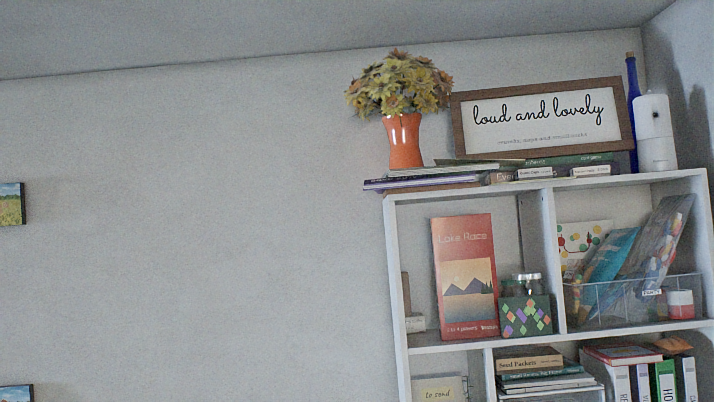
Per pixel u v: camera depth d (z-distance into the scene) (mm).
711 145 1699
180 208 2006
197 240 2001
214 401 1973
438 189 1660
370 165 2017
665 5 1843
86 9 1510
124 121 2020
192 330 1985
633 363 1631
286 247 2001
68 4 1470
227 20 1675
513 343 1642
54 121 2019
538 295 1657
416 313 1959
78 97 2024
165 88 2027
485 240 1718
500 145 1805
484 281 1712
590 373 1817
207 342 1983
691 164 1809
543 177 1668
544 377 1703
